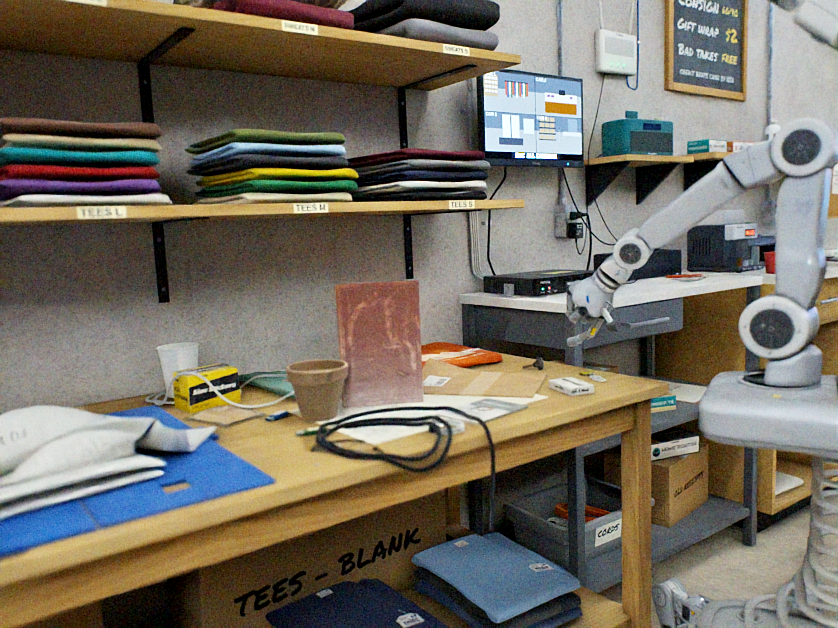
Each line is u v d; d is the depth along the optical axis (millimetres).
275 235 1722
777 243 1228
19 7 1121
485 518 2211
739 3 2809
